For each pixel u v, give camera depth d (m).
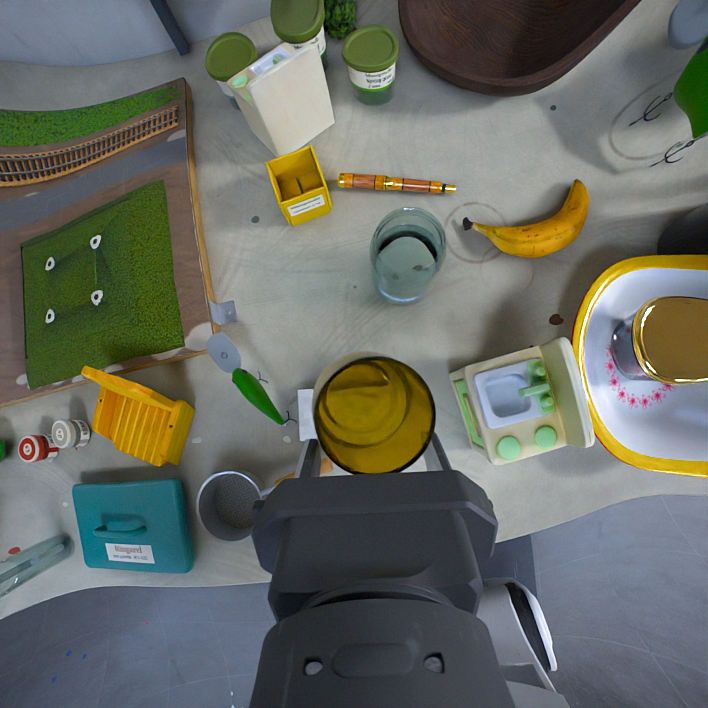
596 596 1.032
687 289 0.333
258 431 0.410
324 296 0.416
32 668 1.247
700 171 0.376
